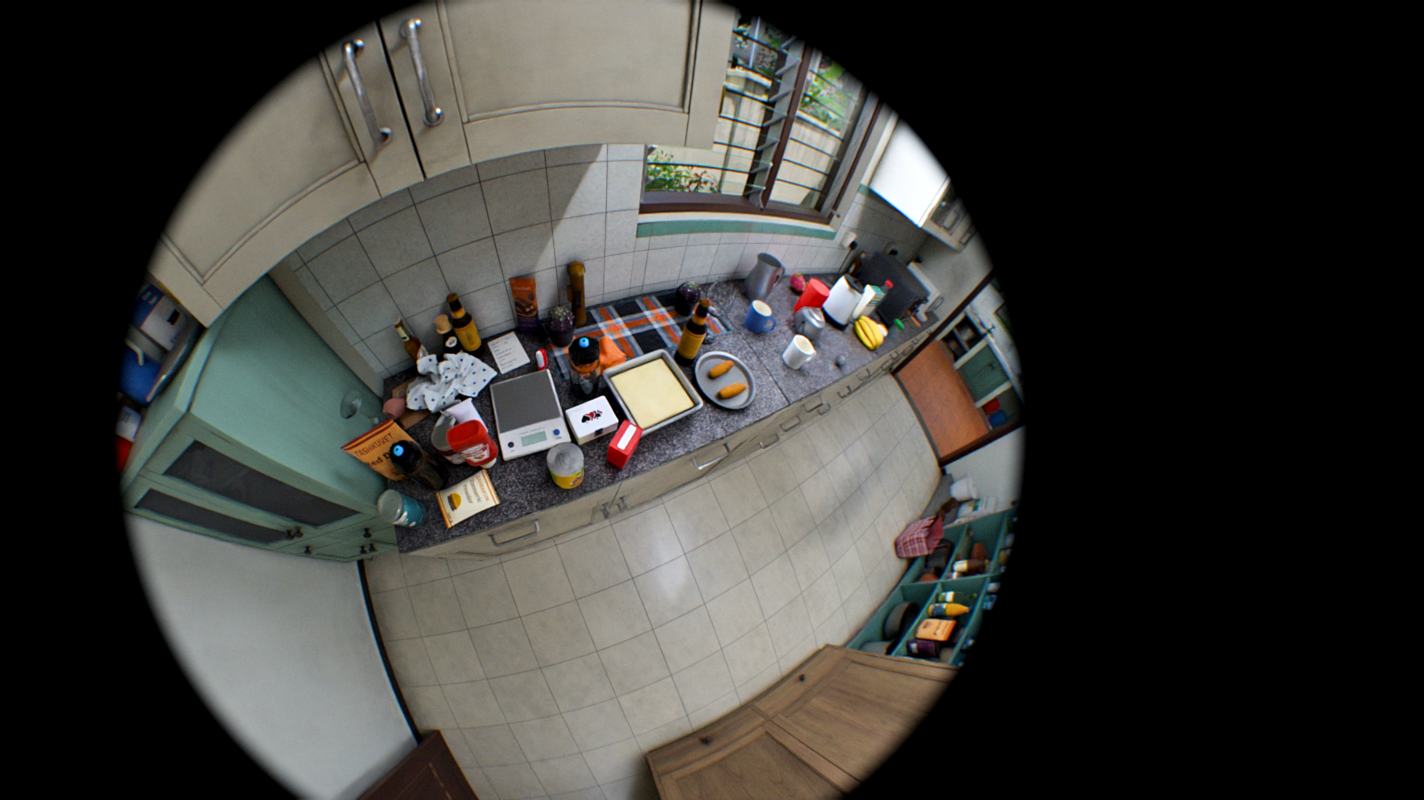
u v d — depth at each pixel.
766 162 0.570
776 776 0.379
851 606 1.091
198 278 0.134
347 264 0.486
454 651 1.204
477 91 0.156
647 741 0.940
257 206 0.136
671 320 0.898
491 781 0.822
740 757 0.575
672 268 0.879
